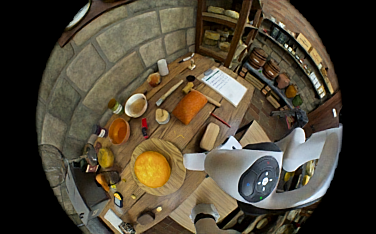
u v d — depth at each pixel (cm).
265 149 12.0
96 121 35.2
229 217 77.4
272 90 163.6
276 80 122.7
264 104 152.1
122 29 17.8
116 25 13.7
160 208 27.7
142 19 20.4
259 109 147.1
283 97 116.4
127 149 38.4
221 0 27.5
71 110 15.7
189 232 66.7
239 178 8.1
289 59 71.2
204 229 18.0
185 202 40.8
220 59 64.1
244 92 51.6
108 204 22.9
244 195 6.9
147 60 44.6
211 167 17.2
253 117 140.2
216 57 64.9
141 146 37.1
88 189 15.2
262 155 8.1
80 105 20.9
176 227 71.5
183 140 41.1
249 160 8.7
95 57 16.7
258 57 110.3
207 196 42.4
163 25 31.9
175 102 48.2
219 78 55.0
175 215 36.3
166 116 41.1
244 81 56.4
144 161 28.8
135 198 28.9
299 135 18.7
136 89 52.0
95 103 29.8
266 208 7.0
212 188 44.4
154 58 47.7
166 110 46.4
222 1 29.1
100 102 32.8
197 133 42.4
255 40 104.7
